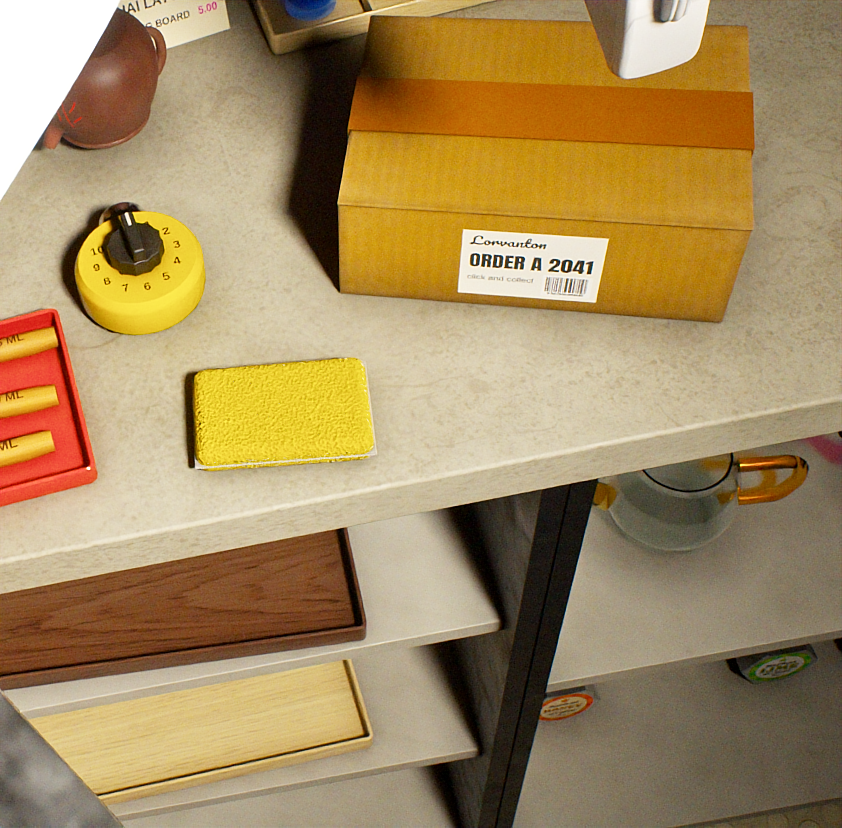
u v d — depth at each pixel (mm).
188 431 923
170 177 1052
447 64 944
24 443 914
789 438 891
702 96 892
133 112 1024
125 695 1161
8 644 1192
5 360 967
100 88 999
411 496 889
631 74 621
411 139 912
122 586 1205
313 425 884
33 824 790
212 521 885
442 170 893
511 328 928
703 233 844
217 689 1420
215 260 1000
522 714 1238
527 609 1079
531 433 882
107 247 957
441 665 1401
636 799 1558
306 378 905
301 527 903
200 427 898
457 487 888
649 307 906
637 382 890
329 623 1156
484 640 1235
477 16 1095
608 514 1331
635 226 852
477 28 958
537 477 890
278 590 1180
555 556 1019
